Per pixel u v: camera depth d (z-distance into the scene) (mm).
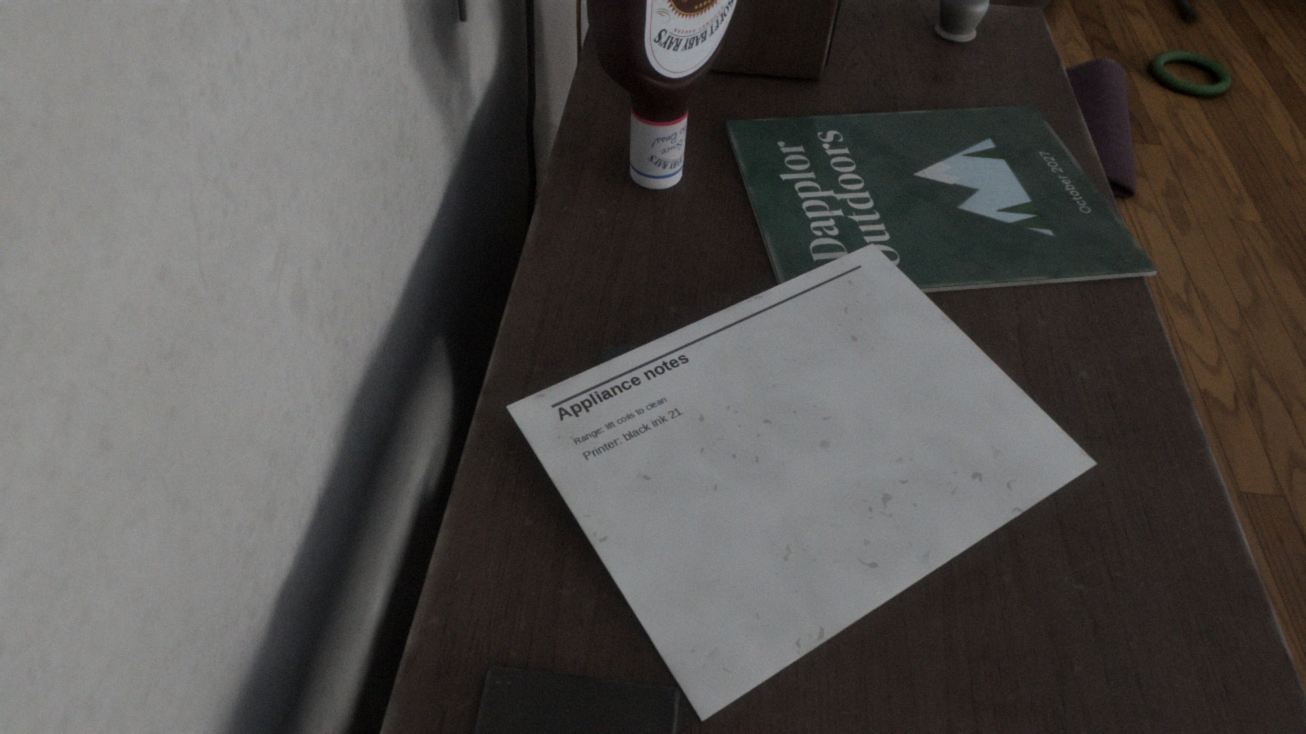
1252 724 415
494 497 480
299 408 455
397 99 551
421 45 585
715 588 444
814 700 414
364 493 566
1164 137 1644
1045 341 573
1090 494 496
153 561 339
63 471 283
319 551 502
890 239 626
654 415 504
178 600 359
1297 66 1833
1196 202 1519
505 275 926
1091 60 1725
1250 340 1306
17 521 265
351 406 527
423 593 443
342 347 504
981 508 484
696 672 418
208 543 378
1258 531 1090
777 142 697
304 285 446
